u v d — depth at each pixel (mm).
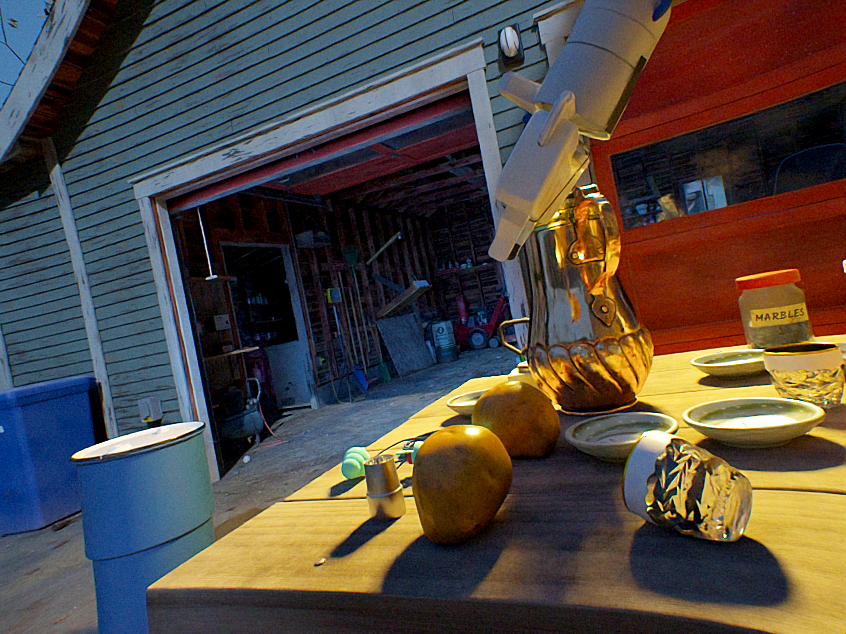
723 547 299
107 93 3929
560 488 421
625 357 584
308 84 3240
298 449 4423
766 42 2427
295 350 6617
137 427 4092
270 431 5547
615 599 268
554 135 387
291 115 3255
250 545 432
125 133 3892
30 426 3700
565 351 593
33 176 4314
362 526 423
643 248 2664
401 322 8400
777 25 2413
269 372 9783
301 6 3217
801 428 405
